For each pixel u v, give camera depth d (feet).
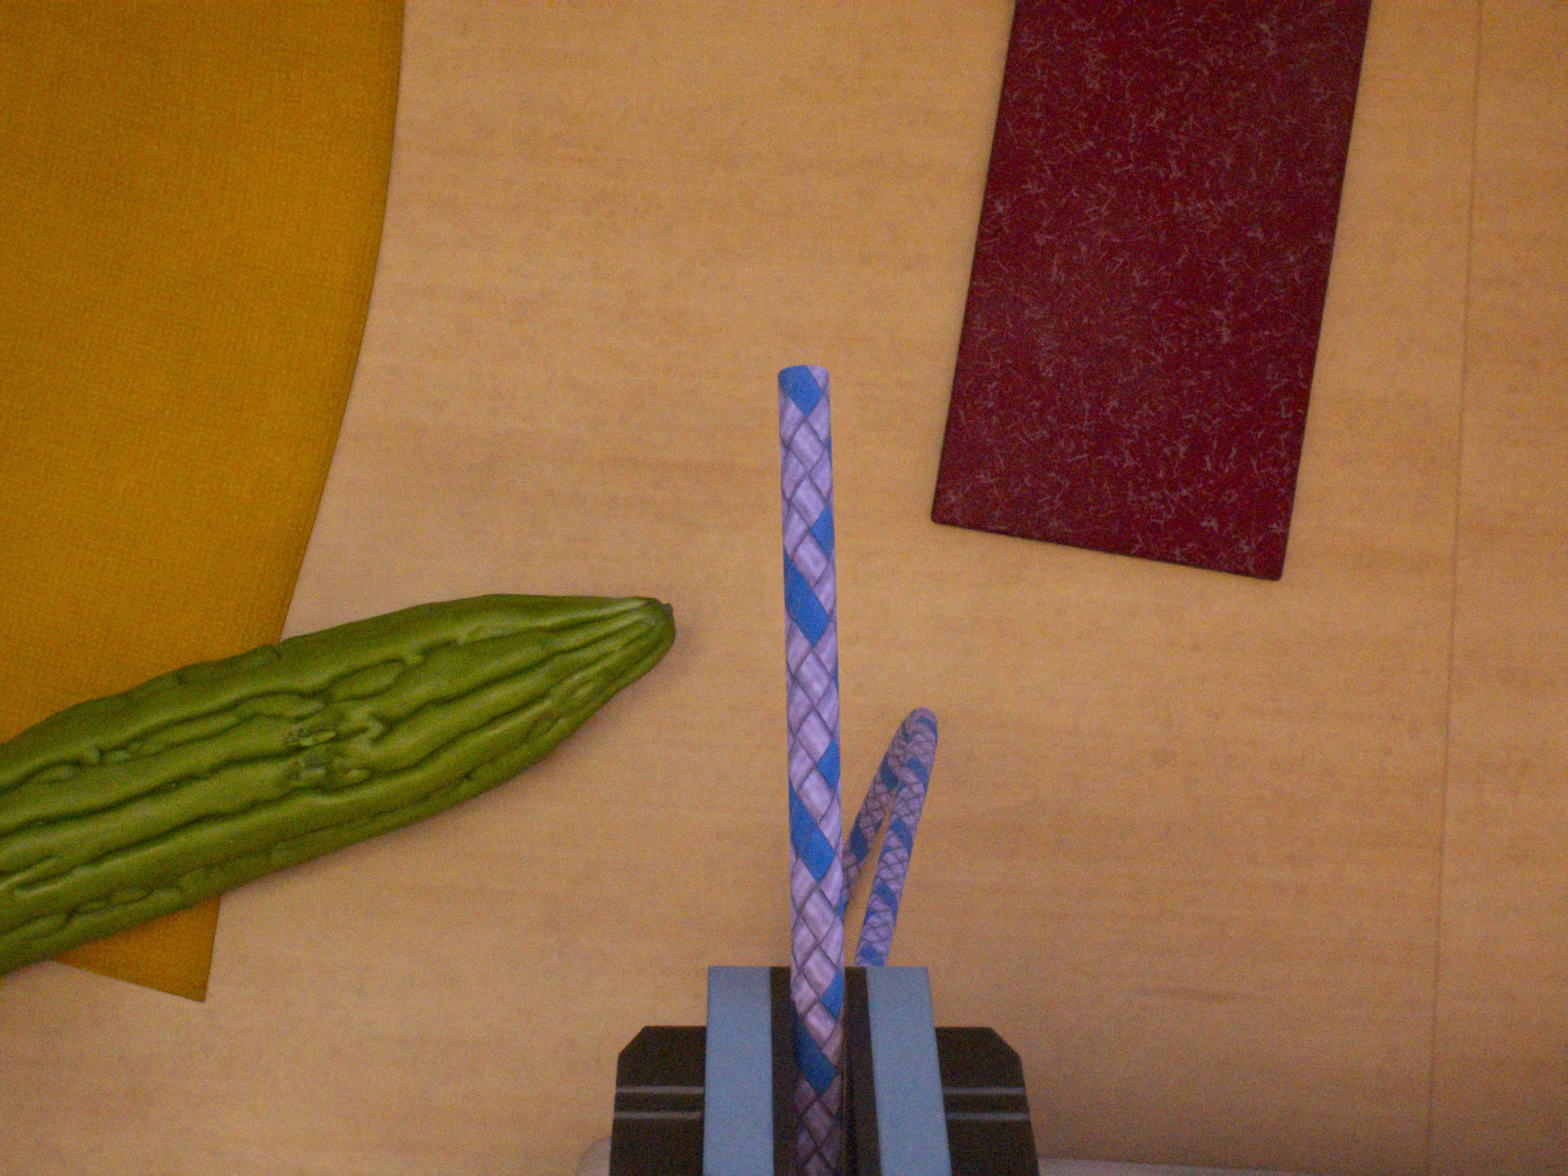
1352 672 1.852
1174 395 1.852
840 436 1.855
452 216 1.858
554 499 1.847
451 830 1.832
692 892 1.833
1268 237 1.860
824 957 0.859
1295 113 1.866
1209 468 1.849
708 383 1.855
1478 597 1.857
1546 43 1.883
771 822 1.837
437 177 1.860
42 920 1.728
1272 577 1.846
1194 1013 1.835
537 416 1.851
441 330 1.853
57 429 1.841
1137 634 1.851
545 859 1.832
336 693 1.710
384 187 1.856
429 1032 1.823
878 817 1.766
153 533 1.837
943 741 1.843
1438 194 1.875
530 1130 1.820
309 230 1.852
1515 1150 1.834
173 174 1.853
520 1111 1.821
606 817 1.835
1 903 1.712
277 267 1.850
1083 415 1.849
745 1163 0.785
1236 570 1.846
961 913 1.836
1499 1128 1.835
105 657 1.831
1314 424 1.862
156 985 1.818
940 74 1.872
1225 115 1.865
